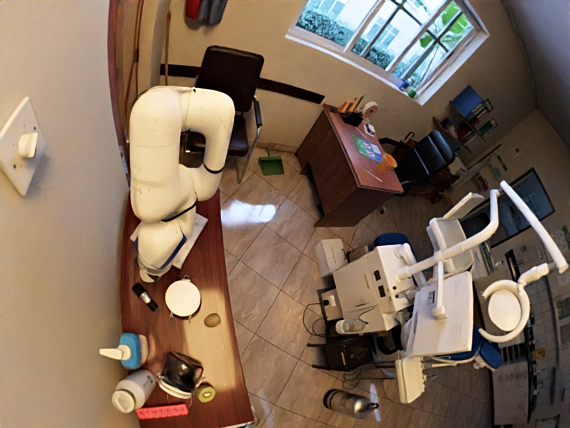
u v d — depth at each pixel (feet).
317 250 6.531
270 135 7.299
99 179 1.324
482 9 2.820
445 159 6.625
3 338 0.211
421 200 11.382
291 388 4.536
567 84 2.242
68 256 0.845
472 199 3.557
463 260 4.012
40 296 0.518
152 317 1.736
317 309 5.852
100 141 1.237
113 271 1.668
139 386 1.021
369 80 5.748
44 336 0.473
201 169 1.519
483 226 16.122
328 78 5.563
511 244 9.034
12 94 0.233
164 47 3.597
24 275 0.424
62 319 0.670
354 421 4.575
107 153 1.432
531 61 3.682
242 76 4.716
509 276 8.022
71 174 0.862
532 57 3.381
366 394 5.127
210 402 1.579
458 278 2.743
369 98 6.429
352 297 4.706
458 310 2.419
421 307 3.129
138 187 0.896
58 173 0.713
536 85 4.782
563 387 3.325
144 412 1.205
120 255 1.939
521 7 1.703
